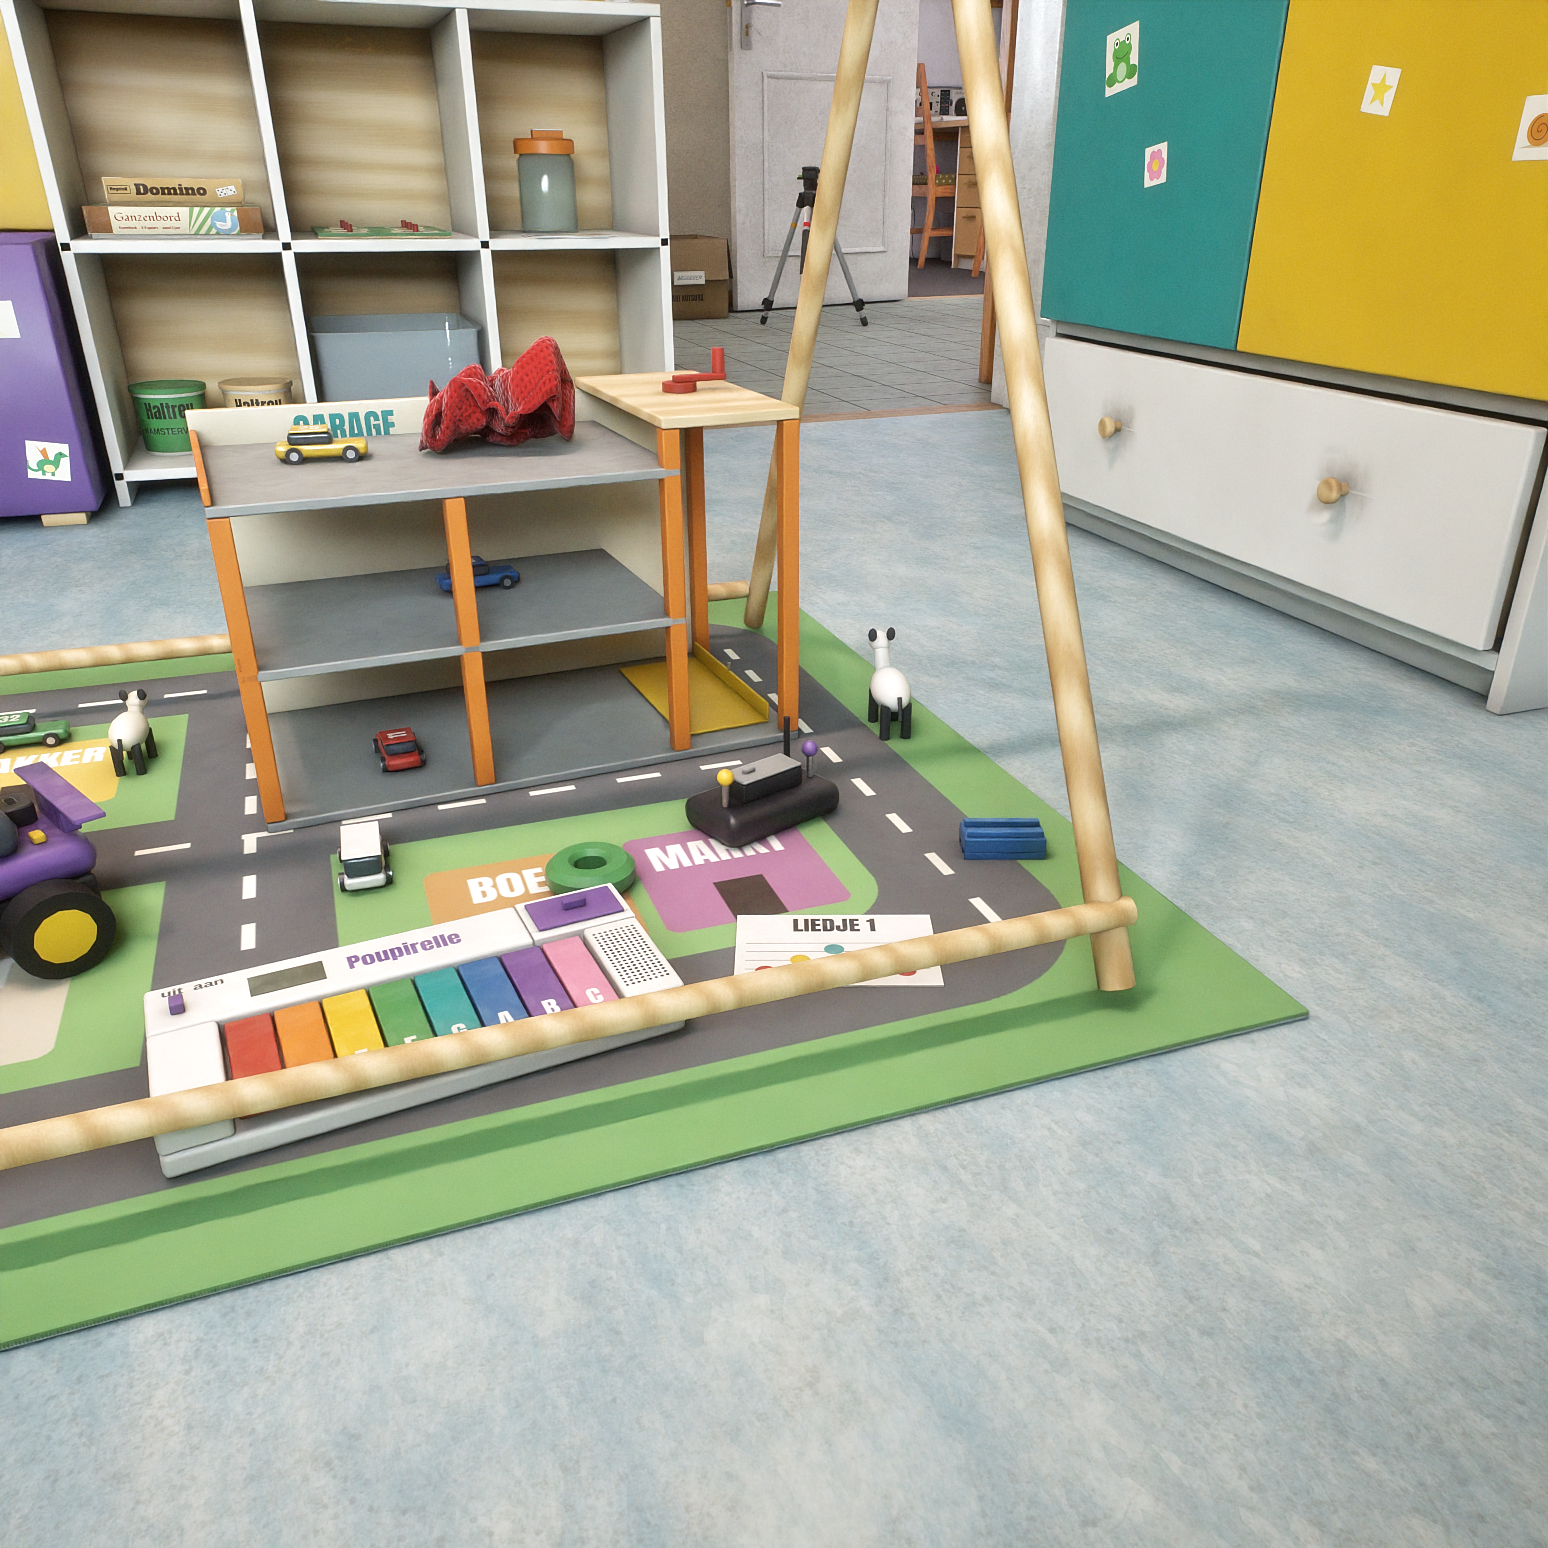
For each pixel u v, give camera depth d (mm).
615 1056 789
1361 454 1384
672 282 4860
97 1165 707
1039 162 2711
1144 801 1122
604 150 2488
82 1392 585
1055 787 1148
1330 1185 697
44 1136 632
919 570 1787
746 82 4876
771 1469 546
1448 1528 525
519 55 2379
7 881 852
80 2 2035
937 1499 534
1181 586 1709
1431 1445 558
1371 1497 536
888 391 3279
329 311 2435
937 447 2599
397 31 2302
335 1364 595
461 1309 623
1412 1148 724
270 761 1037
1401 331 1314
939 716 1301
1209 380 1593
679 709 1169
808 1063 782
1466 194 1225
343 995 793
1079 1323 614
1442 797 1127
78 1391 585
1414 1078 779
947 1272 641
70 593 1693
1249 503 1557
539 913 868
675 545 1107
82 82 2183
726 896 964
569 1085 764
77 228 2066
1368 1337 608
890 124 5275
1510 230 1188
